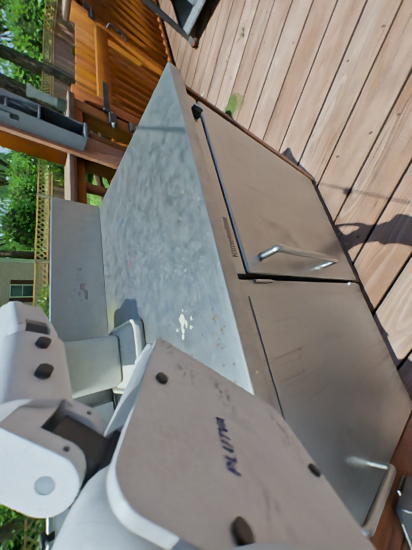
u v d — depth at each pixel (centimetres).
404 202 85.9
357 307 76.3
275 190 70.8
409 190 84.9
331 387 46.7
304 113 118.9
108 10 187.4
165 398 6.6
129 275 68.4
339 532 5.7
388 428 55.7
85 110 127.5
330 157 108.4
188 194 45.4
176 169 49.5
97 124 134.1
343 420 44.7
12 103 92.4
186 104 51.9
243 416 8.6
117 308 75.5
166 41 236.1
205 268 40.1
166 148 53.5
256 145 76.1
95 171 122.7
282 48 131.2
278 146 130.4
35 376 5.5
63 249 83.5
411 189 84.5
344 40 105.1
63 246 83.9
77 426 5.3
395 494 46.6
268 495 5.4
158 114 57.7
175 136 50.5
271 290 47.2
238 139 68.0
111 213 85.5
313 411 39.9
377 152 93.3
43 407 5.1
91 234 92.7
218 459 5.5
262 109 140.6
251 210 55.2
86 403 70.0
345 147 102.8
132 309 65.4
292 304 49.9
